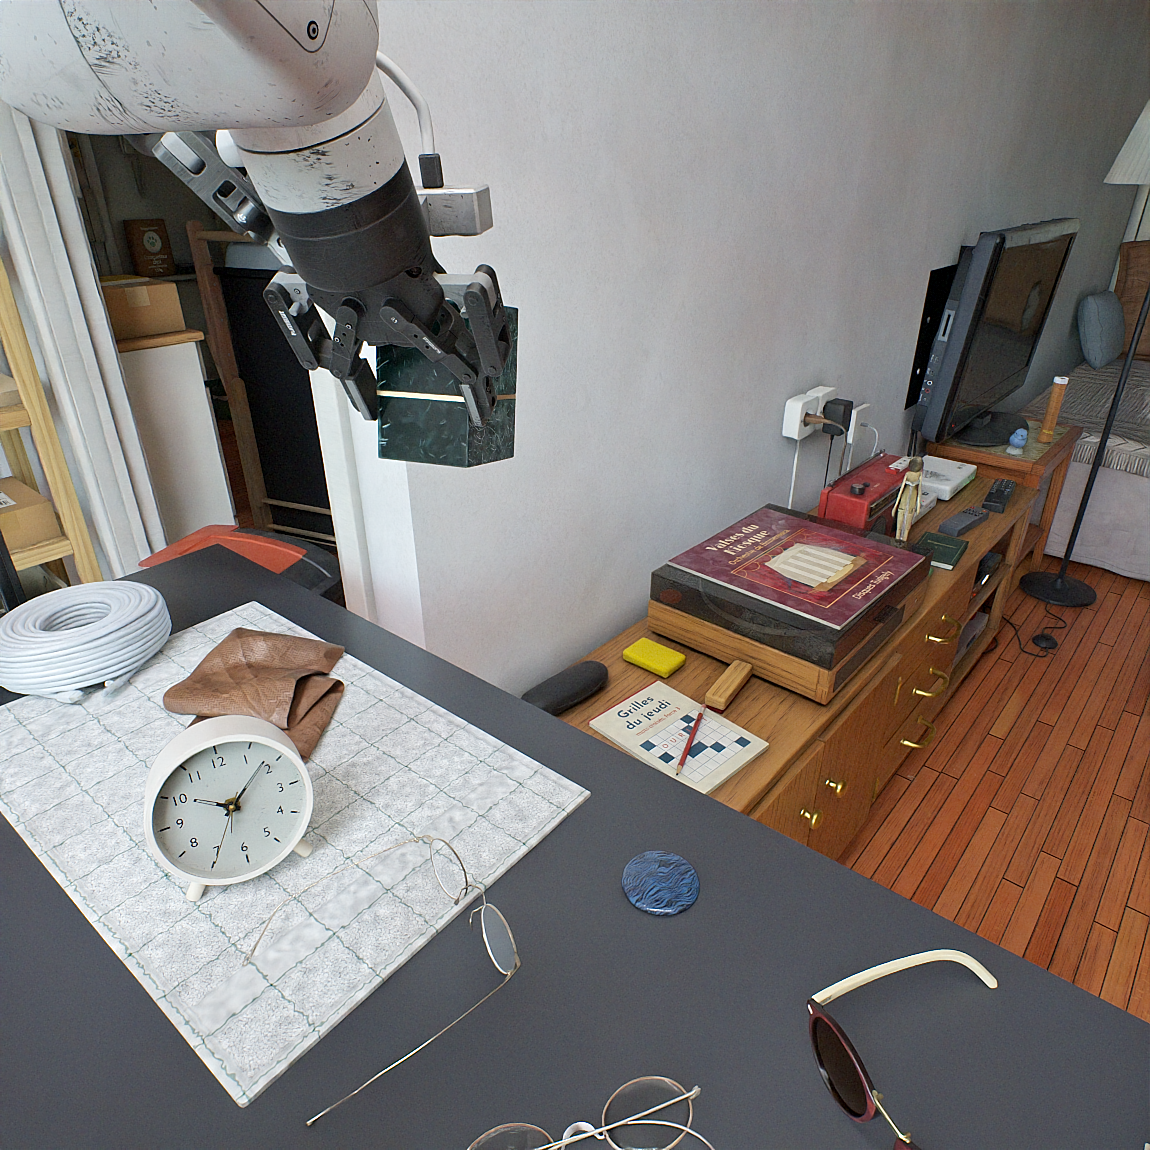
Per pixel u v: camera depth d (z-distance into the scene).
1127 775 1.840
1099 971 1.393
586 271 1.063
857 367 1.869
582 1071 0.464
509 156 0.908
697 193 1.198
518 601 1.164
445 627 1.062
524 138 0.917
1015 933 1.463
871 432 2.070
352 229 0.381
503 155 0.901
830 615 1.167
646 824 0.638
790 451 1.726
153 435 1.889
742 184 1.281
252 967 0.521
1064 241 2.423
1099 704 2.082
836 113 1.441
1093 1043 0.479
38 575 1.984
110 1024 0.491
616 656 1.303
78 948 0.538
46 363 1.630
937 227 1.990
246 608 0.943
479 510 1.045
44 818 0.640
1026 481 2.261
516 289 0.978
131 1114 0.444
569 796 0.661
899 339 2.023
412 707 0.770
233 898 0.570
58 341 1.586
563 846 0.618
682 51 1.077
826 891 0.579
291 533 2.948
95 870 0.593
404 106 0.791
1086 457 2.652
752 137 1.263
